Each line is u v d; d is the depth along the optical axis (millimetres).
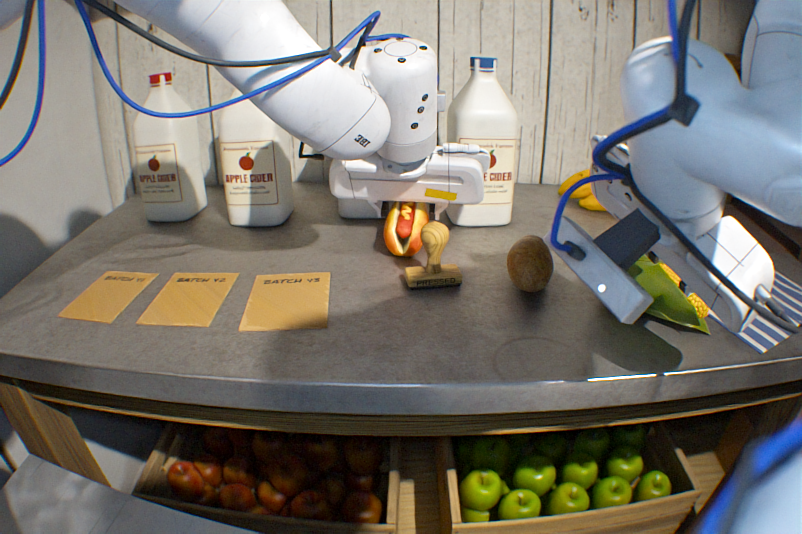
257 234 692
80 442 587
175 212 733
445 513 757
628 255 305
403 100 472
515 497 733
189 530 365
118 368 402
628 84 228
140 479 707
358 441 862
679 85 190
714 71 201
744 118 185
